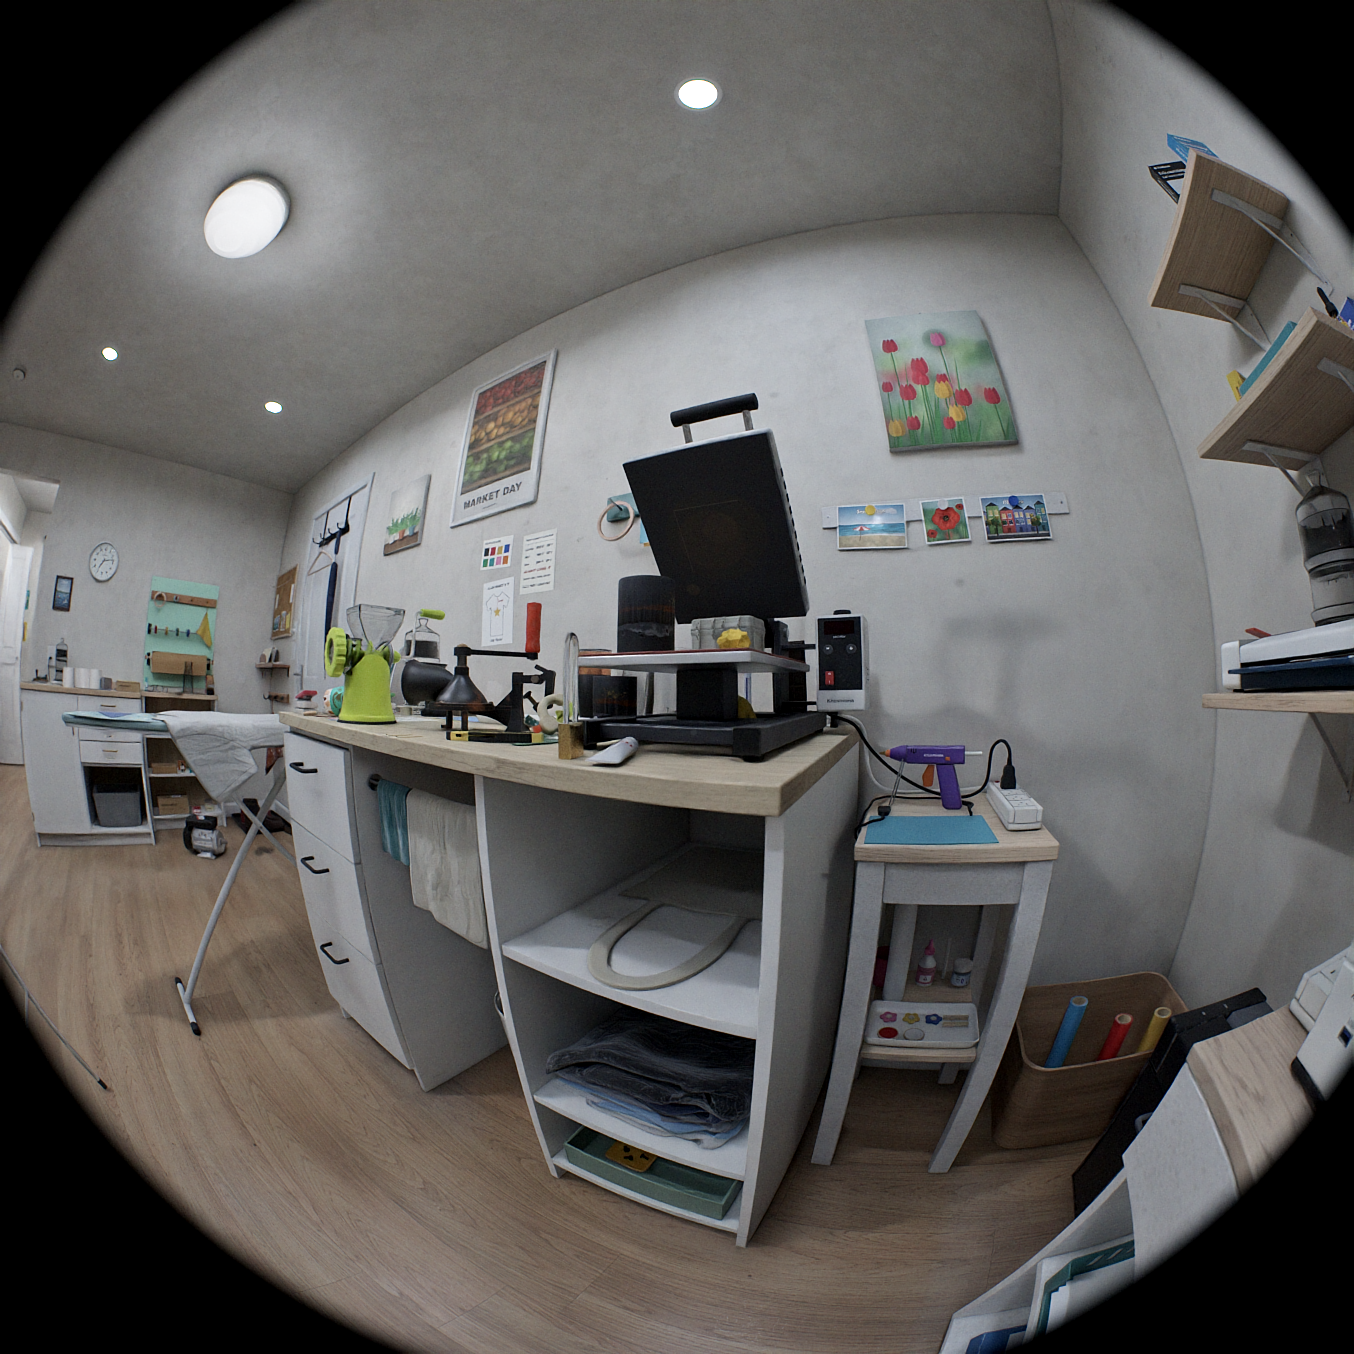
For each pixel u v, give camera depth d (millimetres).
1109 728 736
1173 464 673
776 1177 449
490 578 1462
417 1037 684
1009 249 829
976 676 872
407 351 1531
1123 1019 462
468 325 1462
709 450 645
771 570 730
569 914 652
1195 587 653
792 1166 532
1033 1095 431
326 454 2220
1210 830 571
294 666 2267
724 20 341
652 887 773
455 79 406
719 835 1037
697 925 635
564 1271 233
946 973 760
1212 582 618
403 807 682
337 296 1084
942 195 834
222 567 2141
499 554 1451
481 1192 388
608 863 777
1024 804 577
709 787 393
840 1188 450
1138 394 704
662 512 729
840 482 1019
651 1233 357
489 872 539
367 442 2071
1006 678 845
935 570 922
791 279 1104
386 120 457
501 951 531
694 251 1209
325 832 740
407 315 1316
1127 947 633
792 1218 387
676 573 789
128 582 1438
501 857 562
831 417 1036
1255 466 394
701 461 659
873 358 976
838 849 693
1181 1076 98
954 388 894
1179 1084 95
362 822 712
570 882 681
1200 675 640
